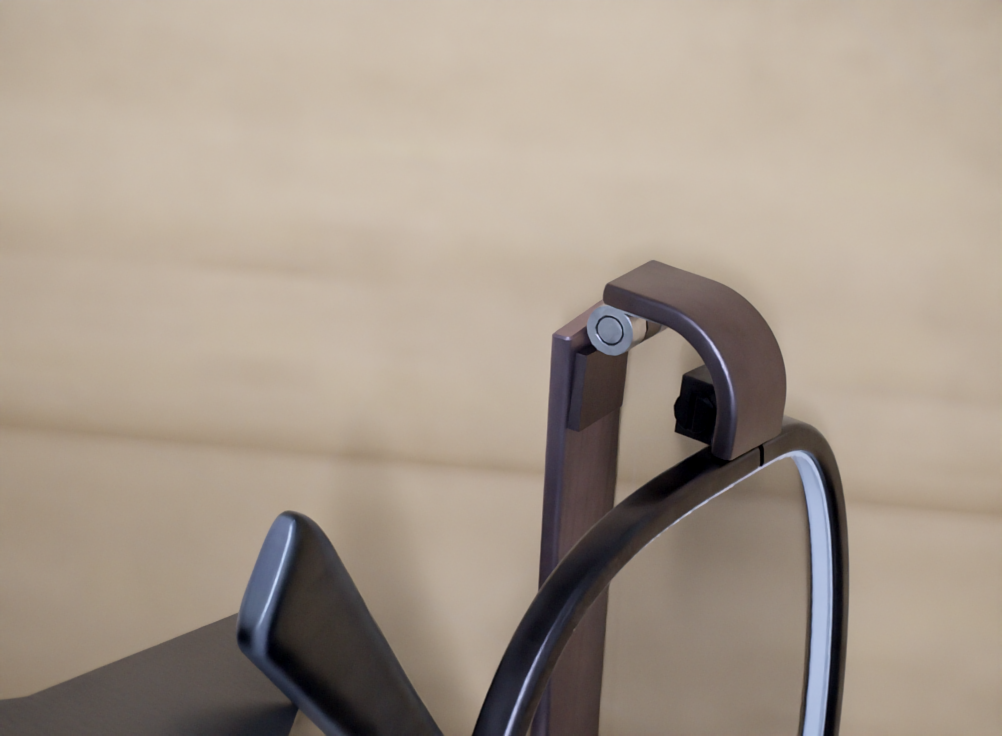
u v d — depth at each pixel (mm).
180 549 148
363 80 137
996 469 140
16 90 139
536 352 141
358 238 140
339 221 139
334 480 145
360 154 138
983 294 137
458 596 146
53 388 145
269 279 141
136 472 146
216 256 141
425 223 139
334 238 140
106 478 147
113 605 149
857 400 140
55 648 151
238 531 147
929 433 140
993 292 136
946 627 144
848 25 132
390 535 146
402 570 146
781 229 137
